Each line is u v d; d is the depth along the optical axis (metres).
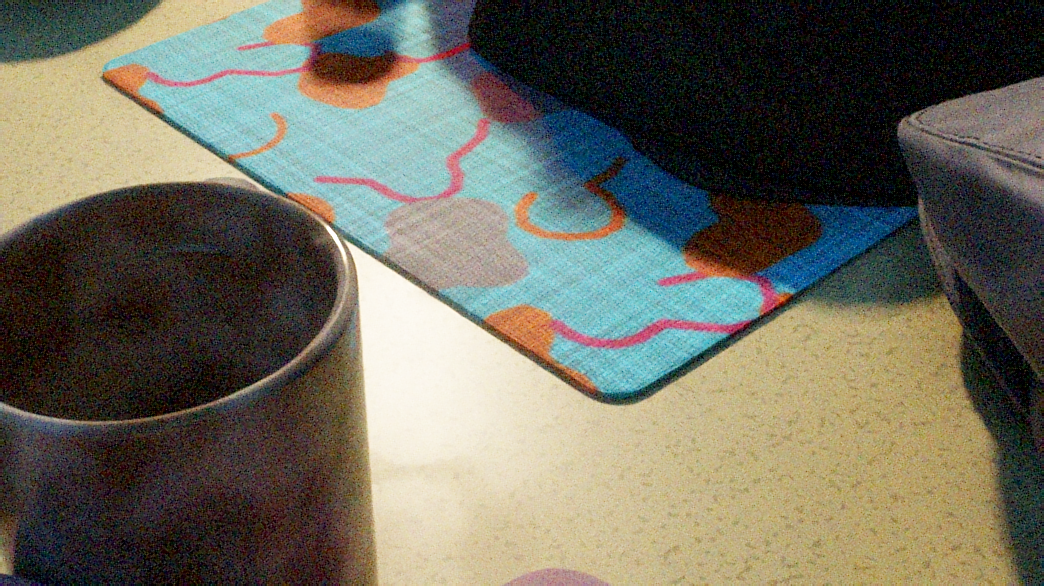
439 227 0.459
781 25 0.456
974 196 0.328
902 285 0.435
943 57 0.465
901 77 0.460
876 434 0.380
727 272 0.438
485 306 0.425
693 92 0.472
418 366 0.406
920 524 0.352
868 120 0.453
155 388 0.325
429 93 0.532
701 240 0.452
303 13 0.591
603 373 0.400
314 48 0.564
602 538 0.351
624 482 0.367
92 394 0.317
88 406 0.318
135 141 0.512
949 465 0.369
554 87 0.520
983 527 0.351
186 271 0.310
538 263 0.442
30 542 0.260
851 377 0.400
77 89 0.546
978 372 0.400
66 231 0.296
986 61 0.472
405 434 0.383
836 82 0.454
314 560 0.275
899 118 0.457
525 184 0.479
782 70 0.454
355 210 0.468
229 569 0.261
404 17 0.585
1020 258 0.311
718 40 0.459
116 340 0.315
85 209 0.296
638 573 0.342
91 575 0.258
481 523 0.356
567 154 0.495
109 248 0.303
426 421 0.387
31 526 0.256
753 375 0.401
